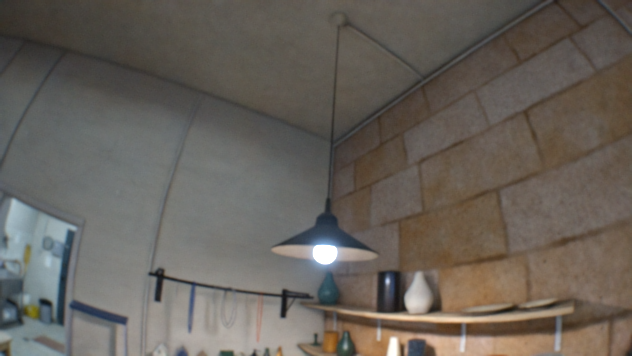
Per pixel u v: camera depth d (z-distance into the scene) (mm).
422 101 1686
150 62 1556
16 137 790
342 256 901
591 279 543
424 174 1518
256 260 1793
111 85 1434
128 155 1436
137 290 1216
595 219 596
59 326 2200
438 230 1317
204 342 1350
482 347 852
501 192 1043
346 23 1339
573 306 455
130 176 1412
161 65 1607
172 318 1291
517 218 933
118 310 1082
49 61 1027
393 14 1261
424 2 1146
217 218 1725
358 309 1451
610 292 445
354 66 1691
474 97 1297
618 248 470
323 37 1469
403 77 1742
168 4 1118
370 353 1411
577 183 702
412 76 1720
